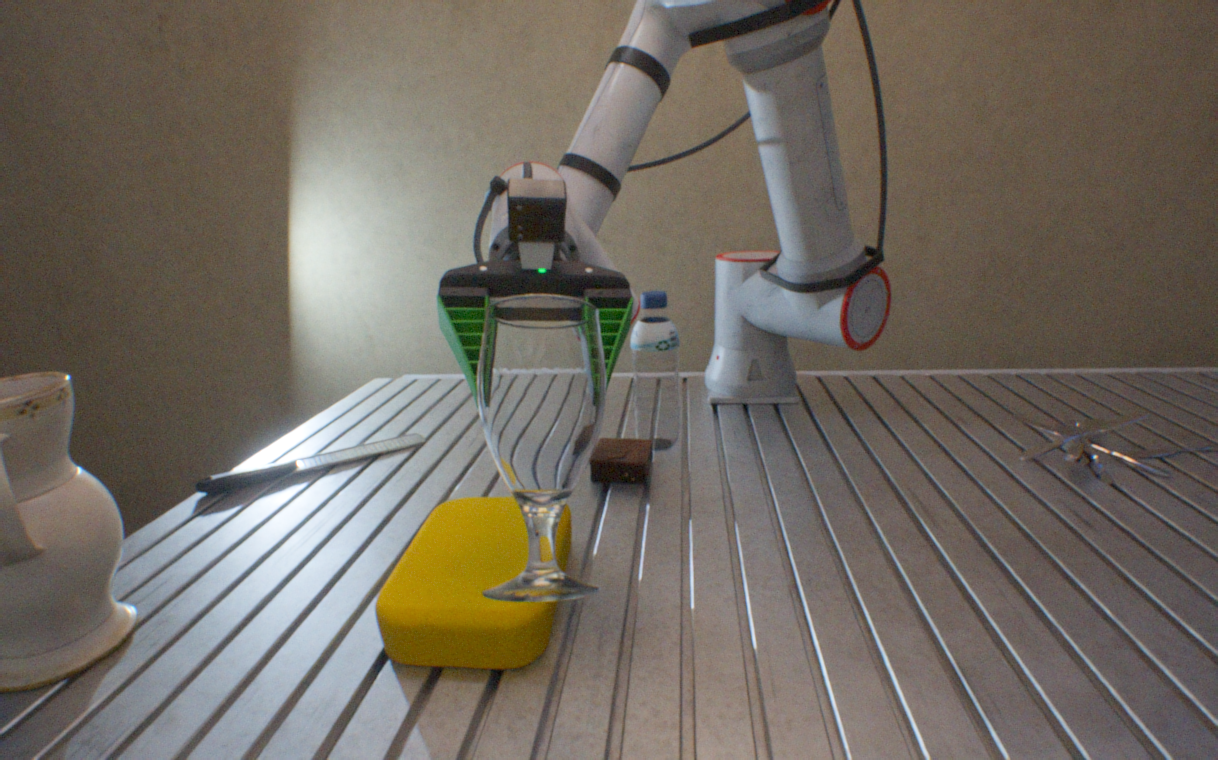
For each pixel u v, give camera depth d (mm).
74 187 1473
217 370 1589
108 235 1502
